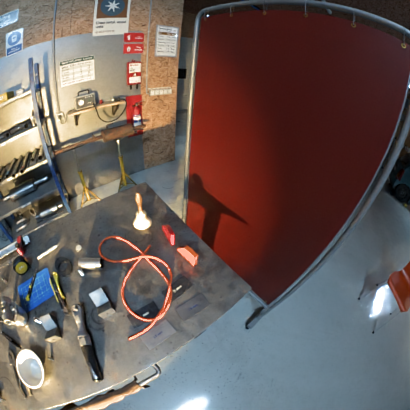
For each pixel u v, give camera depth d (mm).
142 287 540
